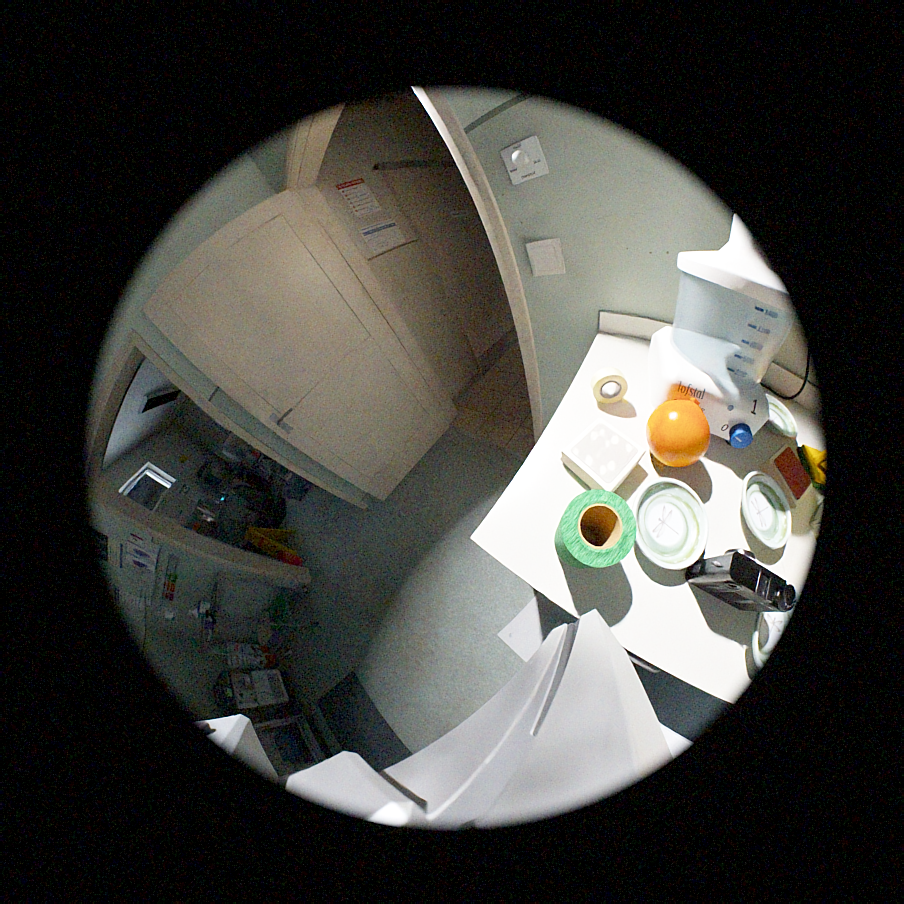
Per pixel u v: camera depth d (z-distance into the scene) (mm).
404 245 859
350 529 1534
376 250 778
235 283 338
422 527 1269
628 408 215
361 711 579
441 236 921
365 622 999
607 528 128
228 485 2358
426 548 1170
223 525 1447
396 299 1050
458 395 1842
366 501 1570
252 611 946
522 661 608
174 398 1266
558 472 219
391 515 1435
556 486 211
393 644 859
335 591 1227
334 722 512
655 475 158
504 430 1438
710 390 99
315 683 751
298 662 896
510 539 201
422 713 540
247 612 905
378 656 829
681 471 141
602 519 133
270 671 715
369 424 1188
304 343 717
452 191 708
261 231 275
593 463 180
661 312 199
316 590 1299
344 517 1651
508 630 721
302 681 769
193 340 312
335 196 410
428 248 928
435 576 1042
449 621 857
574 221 171
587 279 261
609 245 171
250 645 853
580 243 204
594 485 177
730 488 94
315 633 1044
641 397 212
